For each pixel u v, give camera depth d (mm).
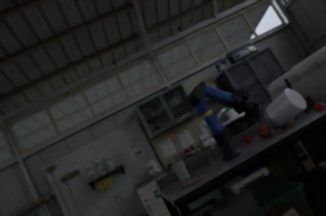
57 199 4651
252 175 4221
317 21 5118
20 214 4623
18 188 4702
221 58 5388
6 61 4425
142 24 4888
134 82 6441
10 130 4839
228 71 4804
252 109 1767
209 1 5693
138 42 5637
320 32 5170
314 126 1299
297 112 1510
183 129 5041
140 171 4839
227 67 4798
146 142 4947
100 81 5564
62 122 6418
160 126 4728
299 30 5569
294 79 2182
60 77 5348
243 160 1244
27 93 5257
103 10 4652
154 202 4274
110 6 4675
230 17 5587
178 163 1637
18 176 4740
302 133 1288
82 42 4956
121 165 4669
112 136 4926
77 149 4899
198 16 5911
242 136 1959
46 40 4569
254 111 1774
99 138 4903
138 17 4813
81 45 4993
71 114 6192
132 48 5692
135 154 4889
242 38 7496
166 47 5359
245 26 6875
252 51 5017
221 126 1593
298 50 5595
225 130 1592
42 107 4960
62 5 4225
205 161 1905
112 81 5867
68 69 5186
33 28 4297
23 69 4789
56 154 4857
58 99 5009
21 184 4722
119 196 4731
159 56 5935
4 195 4664
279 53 5552
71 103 5860
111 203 4699
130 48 5660
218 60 5393
